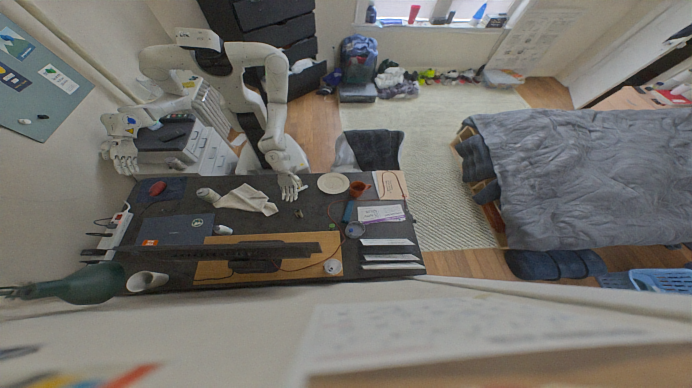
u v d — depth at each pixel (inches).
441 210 74.77
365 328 8.89
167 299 25.63
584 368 4.74
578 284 62.92
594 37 106.18
